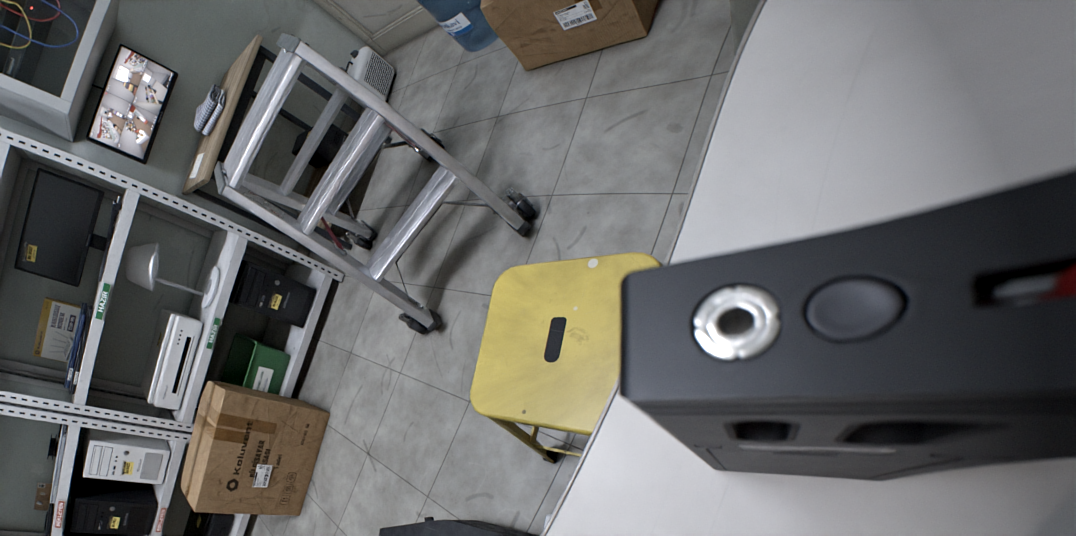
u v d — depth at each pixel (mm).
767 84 112
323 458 1732
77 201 1368
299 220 1134
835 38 100
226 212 1880
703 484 119
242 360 2084
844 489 89
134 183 1276
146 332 1898
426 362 1350
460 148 1371
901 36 91
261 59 1337
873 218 90
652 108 837
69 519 1822
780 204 108
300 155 1223
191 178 1601
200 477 1510
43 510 1805
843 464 65
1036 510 69
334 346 1810
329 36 1770
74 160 1155
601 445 150
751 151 115
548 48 1027
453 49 1478
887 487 82
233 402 1478
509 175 1182
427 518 1095
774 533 100
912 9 91
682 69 780
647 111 847
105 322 1784
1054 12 78
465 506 1134
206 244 1890
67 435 1477
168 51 1476
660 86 822
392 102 1774
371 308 1640
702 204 128
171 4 1399
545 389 552
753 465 88
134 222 1691
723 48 711
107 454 1593
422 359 1367
